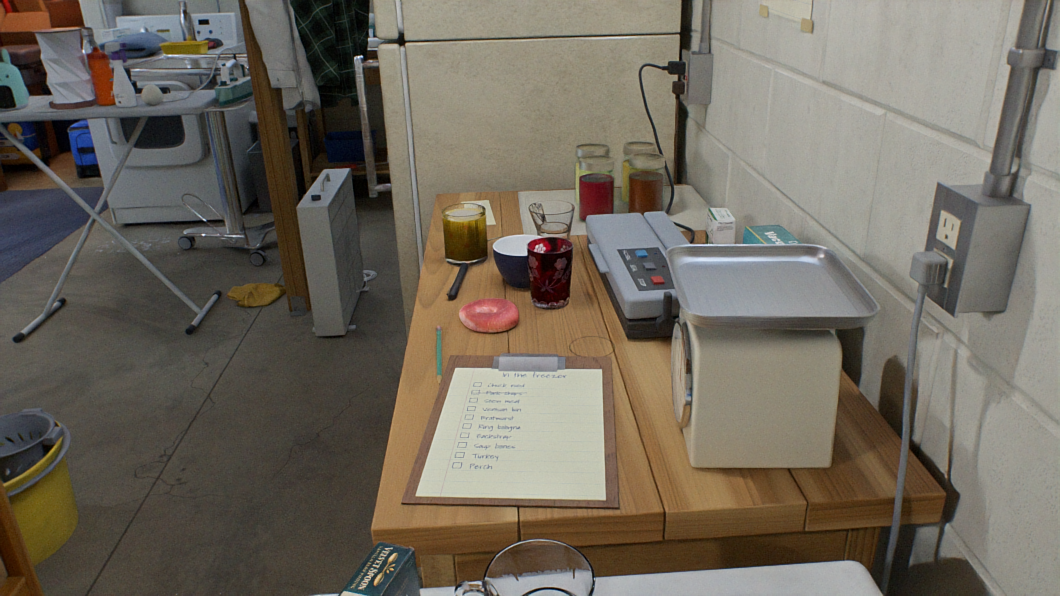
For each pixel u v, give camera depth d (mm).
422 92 1812
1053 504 680
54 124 6007
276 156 3015
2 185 5078
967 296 725
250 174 4620
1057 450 673
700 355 819
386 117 1832
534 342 1140
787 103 1260
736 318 763
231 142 4308
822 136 1130
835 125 1085
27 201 4848
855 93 1024
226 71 2843
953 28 796
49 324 3216
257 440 2419
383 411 2556
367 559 618
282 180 3054
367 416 2531
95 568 1923
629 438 914
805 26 1165
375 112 4983
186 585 1866
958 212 716
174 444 2408
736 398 829
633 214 1442
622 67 1819
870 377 1017
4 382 2781
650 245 1292
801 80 1201
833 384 820
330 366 2840
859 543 882
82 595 1842
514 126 1858
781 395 826
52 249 4046
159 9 4655
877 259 983
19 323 3231
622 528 800
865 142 999
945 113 818
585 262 1434
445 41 1774
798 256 936
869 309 792
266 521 2073
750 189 1466
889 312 959
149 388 2723
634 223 1395
